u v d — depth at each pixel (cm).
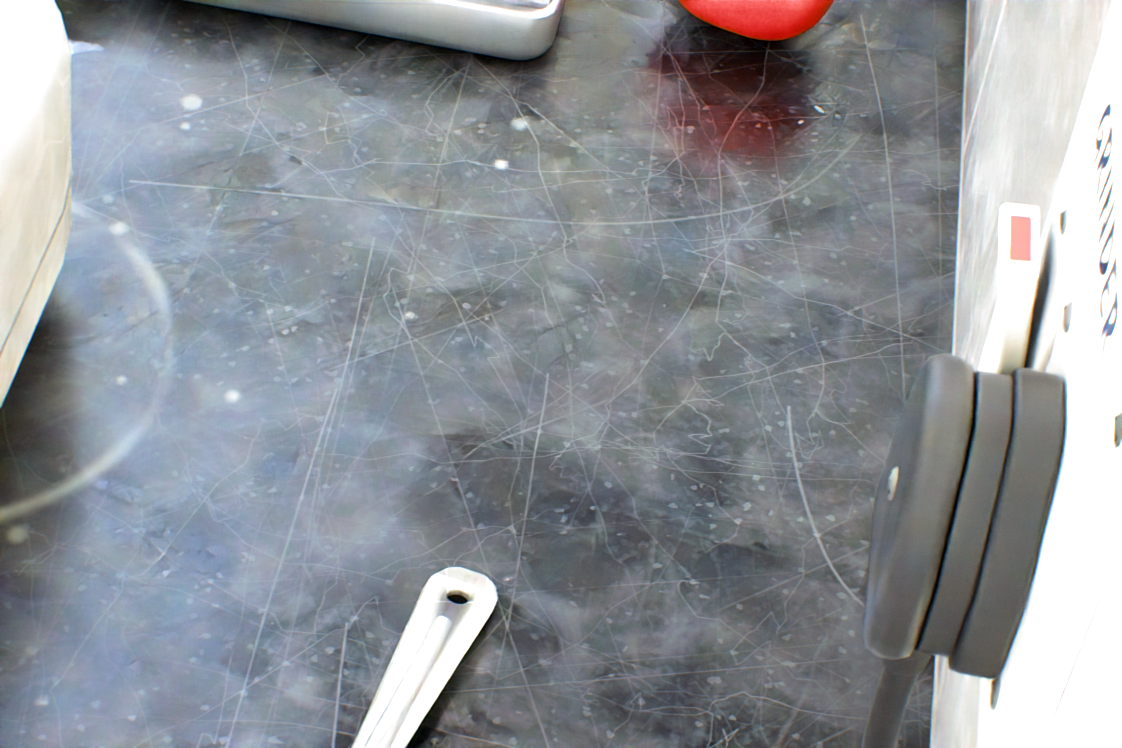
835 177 88.0
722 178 87.2
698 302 82.5
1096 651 37.1
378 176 85.2
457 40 89.8
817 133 89.6
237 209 83.2
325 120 86.9
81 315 78.8
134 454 74.9
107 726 67.6
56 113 72.3
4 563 71.3
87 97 86.4
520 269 82.7
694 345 81.1
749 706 70.8
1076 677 37.6
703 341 81.2
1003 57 82.5
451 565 73.2
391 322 80.2
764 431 78.6
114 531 72.6
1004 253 41.8
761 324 82.1
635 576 73.8
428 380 78.5
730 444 78.1
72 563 71.6
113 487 73.8
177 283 80.3
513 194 85.3
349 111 87.4
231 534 73.1
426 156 86.2
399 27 89.8
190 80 87.7
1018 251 41.8
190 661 69.6
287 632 70.7
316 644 70.6
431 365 79.0
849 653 72.6
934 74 93.0
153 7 90.4
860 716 71.0
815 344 81.8
